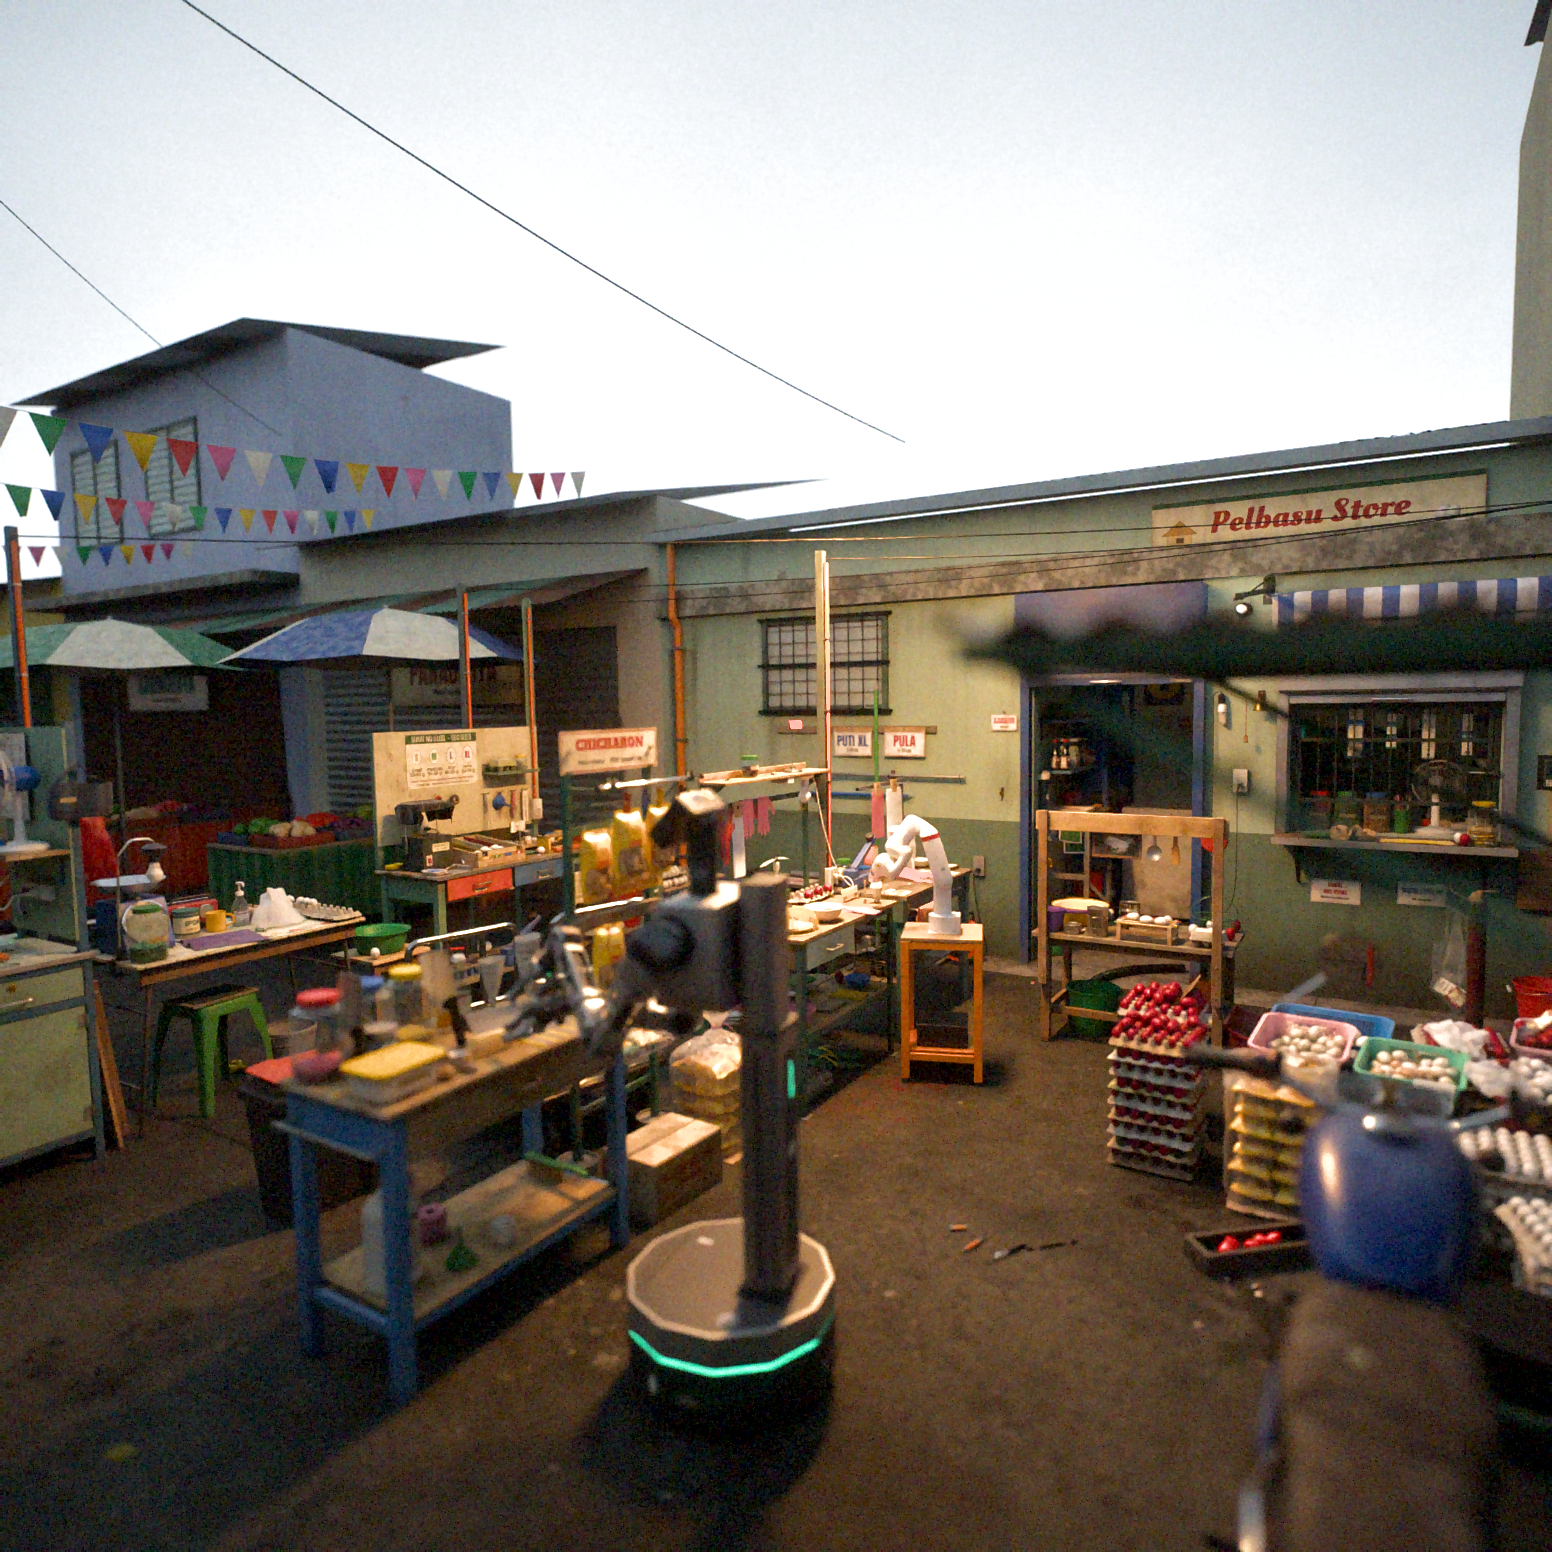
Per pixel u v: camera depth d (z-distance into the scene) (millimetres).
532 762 6307
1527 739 5014
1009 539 6314
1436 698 5122
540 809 6341
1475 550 5028
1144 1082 3572
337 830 7249
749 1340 2276
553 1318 2771
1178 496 5779
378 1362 2597
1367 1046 3554
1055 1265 2989
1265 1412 1386
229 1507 2132
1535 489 4925
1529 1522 2039
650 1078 3703
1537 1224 2638
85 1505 2144
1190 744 7808
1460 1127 1787
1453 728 6910
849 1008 4407
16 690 3930
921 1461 2229
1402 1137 1662
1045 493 6007
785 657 7222
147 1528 2081
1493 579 5038
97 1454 2291
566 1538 2039
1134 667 1397
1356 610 839
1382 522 5249
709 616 7557
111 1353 2651
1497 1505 1077
